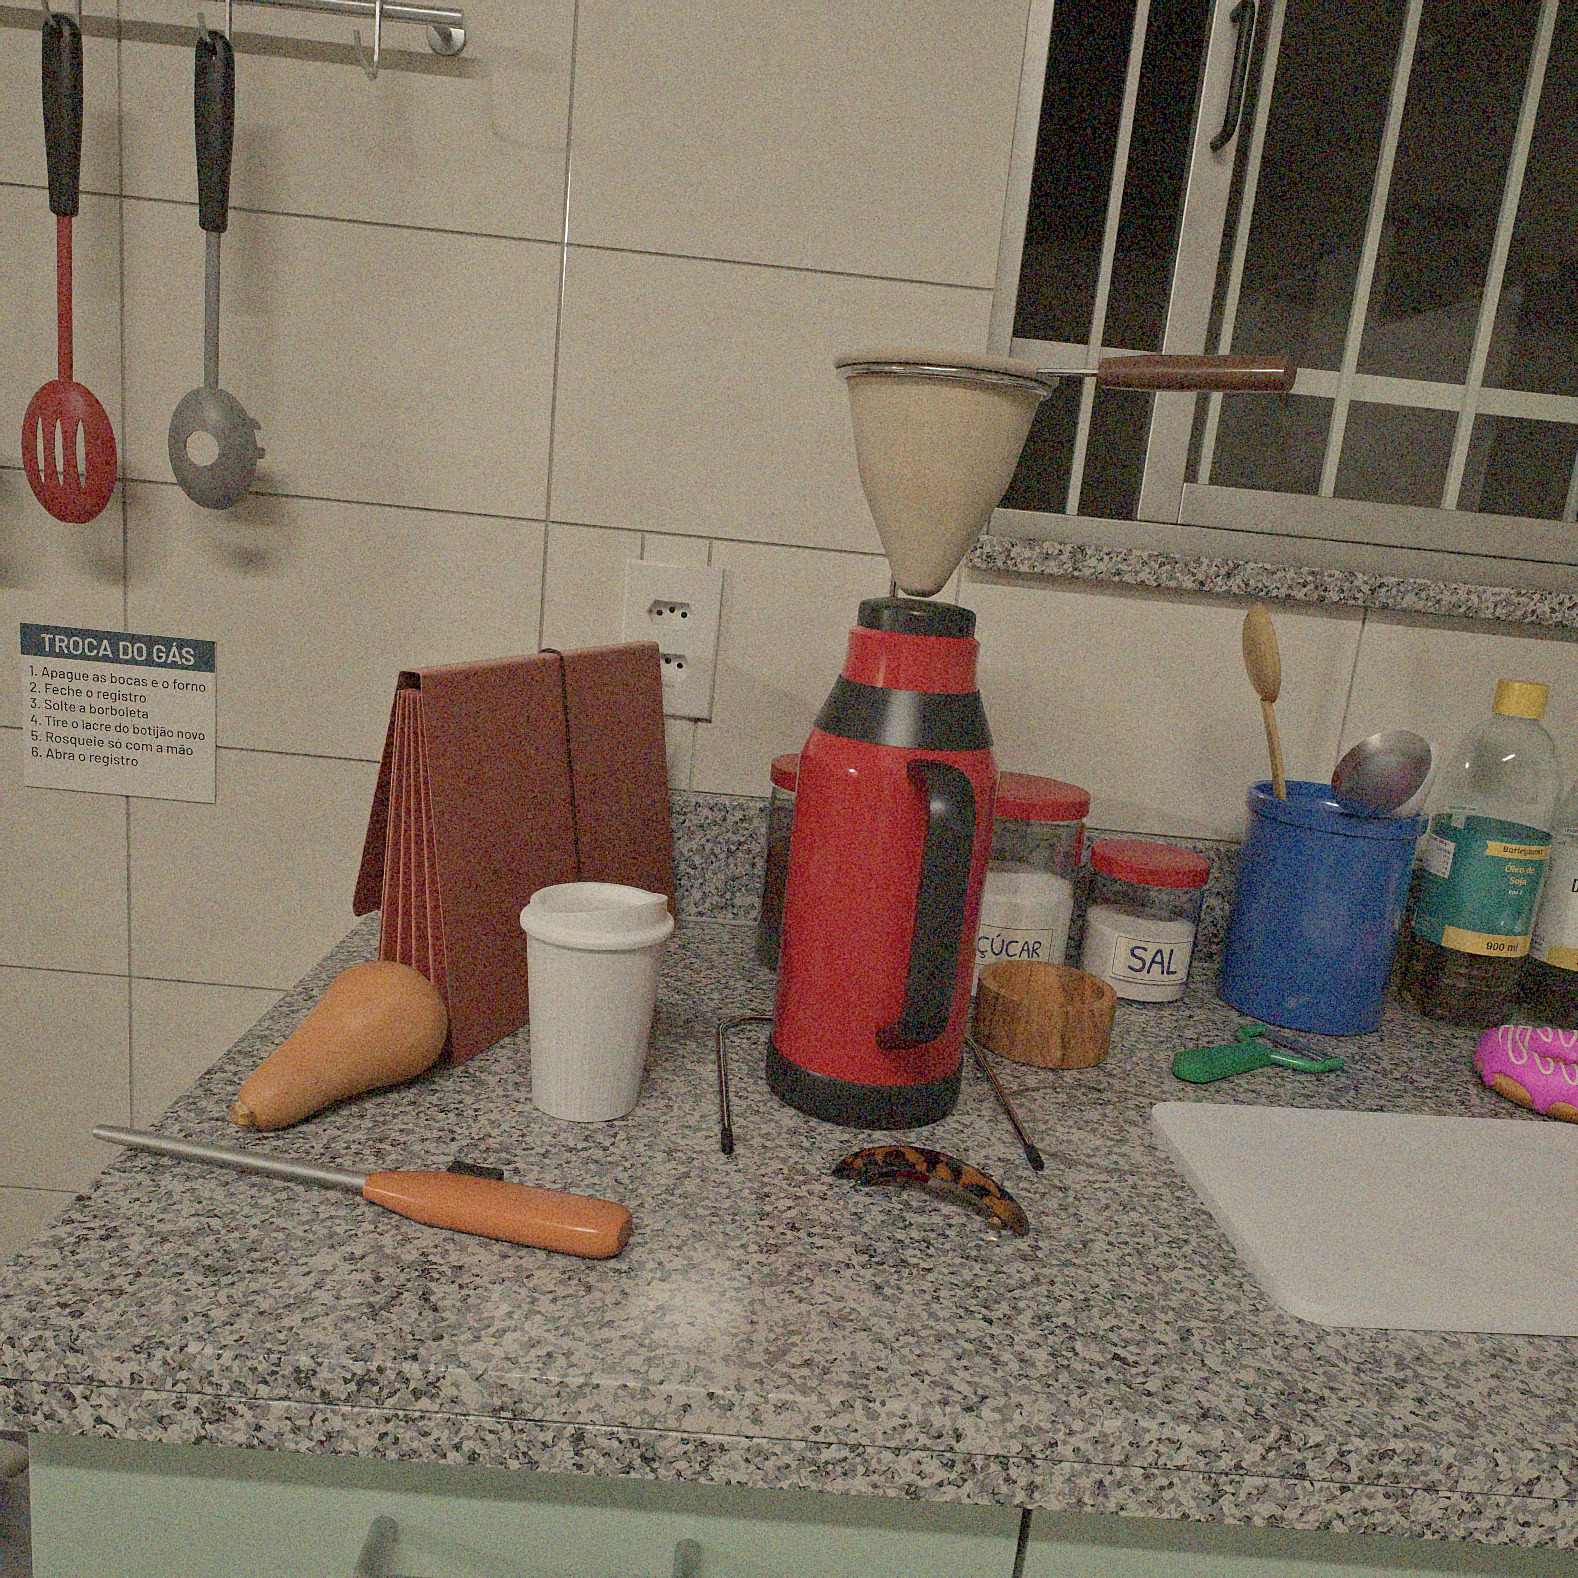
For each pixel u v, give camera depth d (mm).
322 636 991
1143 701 1009
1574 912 949
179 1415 476
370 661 996
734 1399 478
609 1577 543
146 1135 594
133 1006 1054
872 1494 487
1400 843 882
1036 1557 544
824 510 975
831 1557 542
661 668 1002
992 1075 769
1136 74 1037
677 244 934
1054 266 2068
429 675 691
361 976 673
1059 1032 795
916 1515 539
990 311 946
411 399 955
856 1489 487
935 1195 634
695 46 906
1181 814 1029
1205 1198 651
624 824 909
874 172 925
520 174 922
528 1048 755
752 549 981
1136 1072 810
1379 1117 753
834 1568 544
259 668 996
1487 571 1052
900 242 935
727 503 973
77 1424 477
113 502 968
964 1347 517
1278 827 903
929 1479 486
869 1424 481
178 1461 529
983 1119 722
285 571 980
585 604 988
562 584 985
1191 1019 913
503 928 763
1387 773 821
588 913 639
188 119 912
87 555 976
